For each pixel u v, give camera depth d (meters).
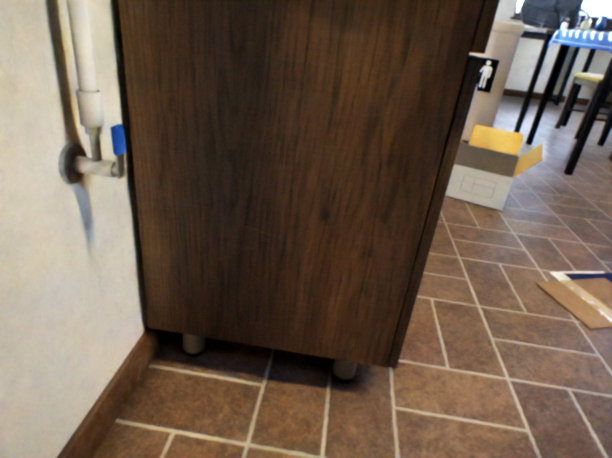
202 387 0.828
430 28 0.528
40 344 0.526
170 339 0.934
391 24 0.531
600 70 5.051
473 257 1.420
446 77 0.551
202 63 0.580
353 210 0.653
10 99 0.423
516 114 4.087
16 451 0.511
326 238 0.682
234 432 0.749
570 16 3.221
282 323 0.773
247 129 0.615
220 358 0.900
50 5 0.458
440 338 1.034
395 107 0.576
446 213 1.731
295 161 0.628
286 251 0.702
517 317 1.144
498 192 1.789
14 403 0.495
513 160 1.674
